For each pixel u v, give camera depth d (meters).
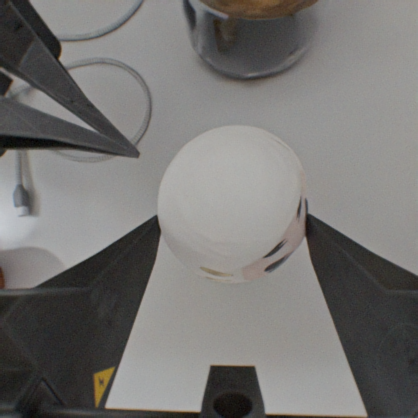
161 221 0.112
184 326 0.218
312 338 0.212
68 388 0.069
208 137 0.103
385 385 0.073
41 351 0.059
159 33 0.254
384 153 0.228
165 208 0.105
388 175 0.226
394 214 0.221
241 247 0.094
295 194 0.096
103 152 0.133
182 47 0.251
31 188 0.240
